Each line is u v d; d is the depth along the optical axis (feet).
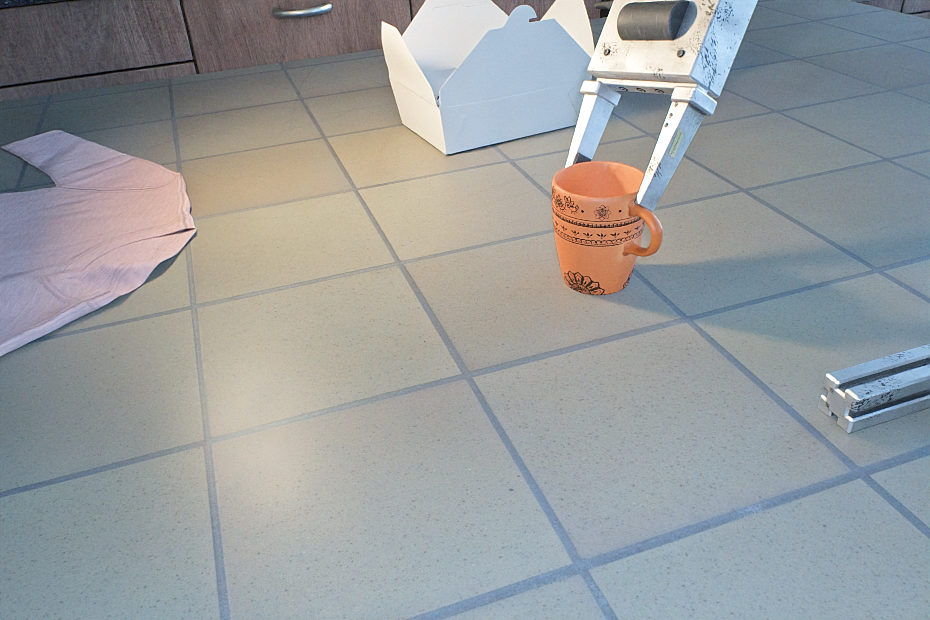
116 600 1.407
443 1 3.394
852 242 2.376
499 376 1.905
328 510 1.563
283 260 2.477
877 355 1.895
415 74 3.059
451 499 1.571
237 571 1.447
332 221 2.701
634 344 1.988
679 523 1.487
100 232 2.709
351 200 2.842
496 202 2.760
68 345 2.127
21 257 2.578
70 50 4.747
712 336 1.999
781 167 2.884
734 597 1.342
